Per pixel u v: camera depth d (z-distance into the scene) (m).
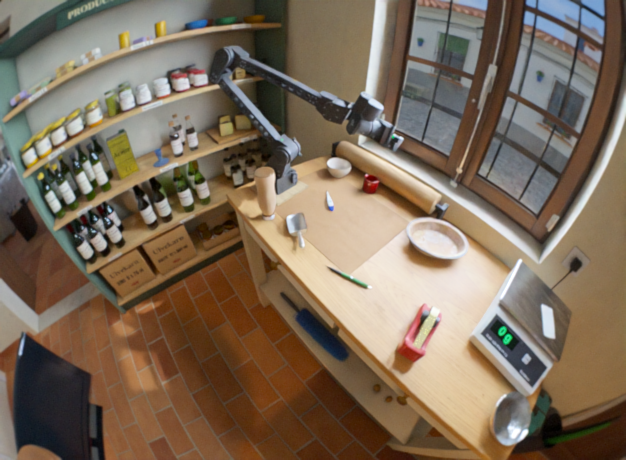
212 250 1.627
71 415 0.545
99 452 0.561
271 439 0.917
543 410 0.512
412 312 0.574
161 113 1.089
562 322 0.405
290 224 0.770
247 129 1.310
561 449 0.431
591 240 0.384
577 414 0.402
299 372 1.200
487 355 0.456
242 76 1.045
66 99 0.614
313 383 1.159
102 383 0.918
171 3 0.687
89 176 0.863
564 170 0.465
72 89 0.611
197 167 1.219
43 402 0.386
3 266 0.741
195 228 1.751
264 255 1.777
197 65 1.049
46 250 1.561
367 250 0.718
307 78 1.080
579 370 0.441
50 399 0.449
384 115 0.954
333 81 0.967
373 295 0.610
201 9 0.818
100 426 0.698
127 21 0.600
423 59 0.691
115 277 1.161
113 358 1.062
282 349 1.292
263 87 1.327
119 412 0.826
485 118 0.622
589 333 0.411
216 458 0.793
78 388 0.717
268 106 1.385
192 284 1.551
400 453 0.855
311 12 0.814
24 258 1.407
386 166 0.900
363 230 0.778
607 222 0.319
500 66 0.479
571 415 0.436
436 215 0.857
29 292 1.067
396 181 0.866
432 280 0.646
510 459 0.652
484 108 0.599
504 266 0.687
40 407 0.345
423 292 0.618
